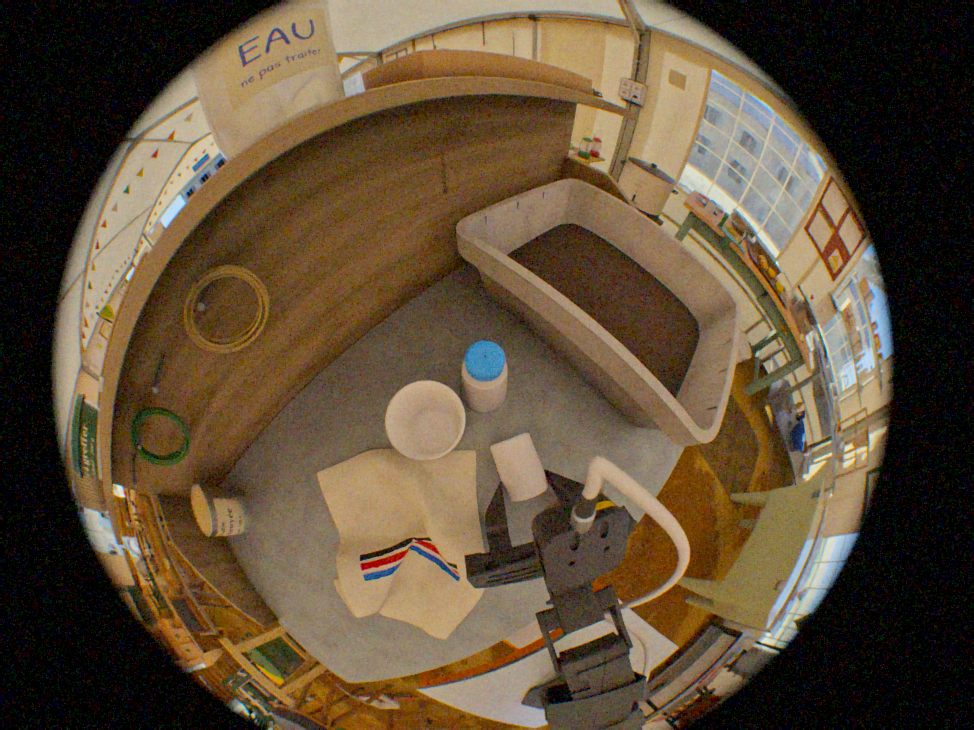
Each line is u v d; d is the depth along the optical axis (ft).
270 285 0.615
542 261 1.138
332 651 0.455
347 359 1.136
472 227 0.917
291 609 0.566
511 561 0.550
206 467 0.700
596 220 1.201
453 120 0.565
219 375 0.611
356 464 0.899
